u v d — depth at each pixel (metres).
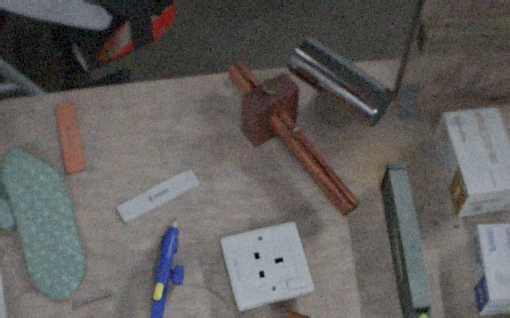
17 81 1.440
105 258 0.905
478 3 0.812
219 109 0.973
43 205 0.911
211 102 0.976
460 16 0.830
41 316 0.880
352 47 1.977
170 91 0.981
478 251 0.880
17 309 0.882
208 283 0.897
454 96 0.980
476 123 0.910
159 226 0.919
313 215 0.927
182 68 1.944
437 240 0.921
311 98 0.981
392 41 1.987
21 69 1.938
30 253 0.894
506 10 0.826
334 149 0.957
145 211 0.921
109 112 0.969
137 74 1.936
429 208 0.934
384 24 2.005
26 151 0.949
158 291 0.834
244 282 0.869
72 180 0.937
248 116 0.911
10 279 0.894
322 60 0.899
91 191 0.932
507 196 0.898
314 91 0.985
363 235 0.920
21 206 0.901
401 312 0.891
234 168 0.946
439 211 0.933
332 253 0.912
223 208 0.928
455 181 0.914
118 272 0.899
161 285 0.839
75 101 0.974
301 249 0.884
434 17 0.829
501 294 0.851
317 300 0.893
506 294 0.851
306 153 0.900
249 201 0.932
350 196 0.883
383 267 0.908
